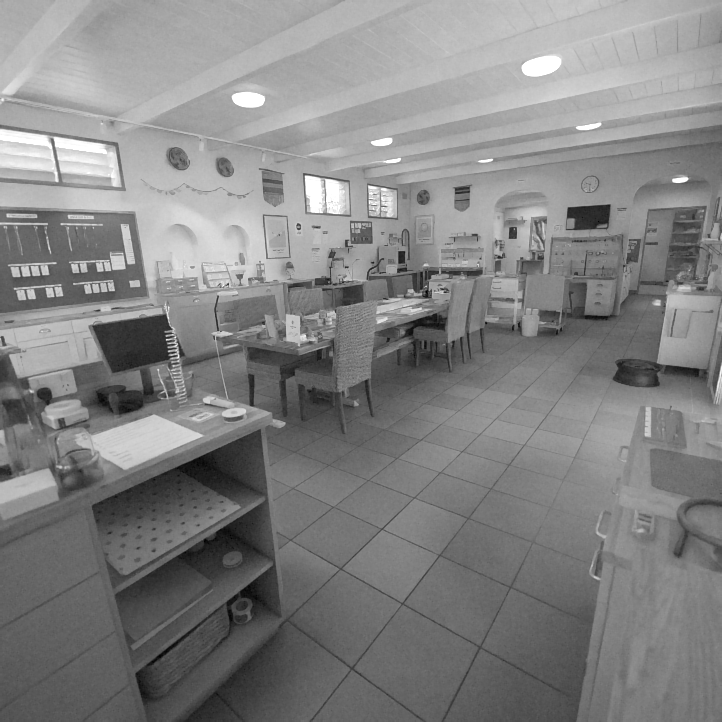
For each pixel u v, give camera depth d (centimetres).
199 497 133.6
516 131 537.1
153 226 514.3
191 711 126.4
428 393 399.7
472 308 494.2
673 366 456.8
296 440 310.4
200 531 117.1
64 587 86.6
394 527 210.2
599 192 746.7
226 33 292.1
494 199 862.1
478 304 499.7
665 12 254.7
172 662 123.7
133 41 296.9
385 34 301.9
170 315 517.4
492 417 339.4
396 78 372.6
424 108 470.3
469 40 314.6
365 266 875.6
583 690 92.1
